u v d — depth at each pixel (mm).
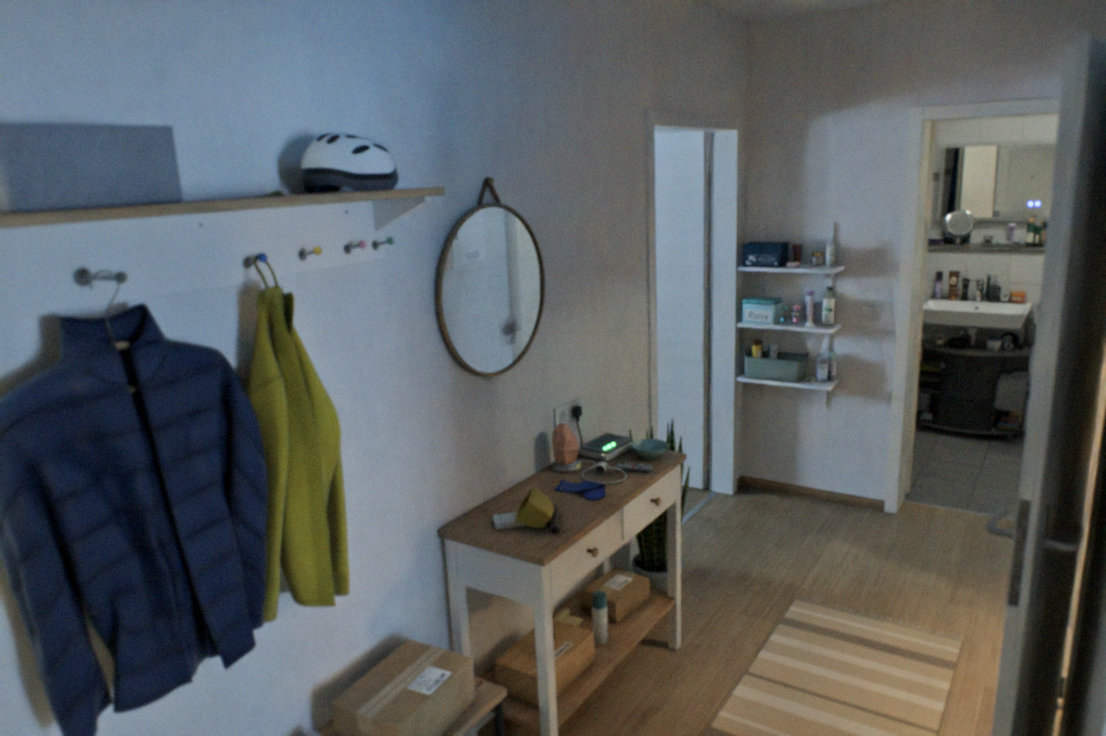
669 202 4295
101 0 1439
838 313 4114
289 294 1724
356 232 1984
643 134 3225
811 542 3897
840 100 3873
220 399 1623
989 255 5184
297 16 1795
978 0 3462
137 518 1481
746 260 4135
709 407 4479
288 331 1728
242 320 1759
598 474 2743
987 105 3521
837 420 4245
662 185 4295
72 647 1375
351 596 2122
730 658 3007
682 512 3286
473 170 2364
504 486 2661
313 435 1746
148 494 1470
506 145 2484
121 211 1276
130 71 1497
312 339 1927
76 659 1382
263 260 1694
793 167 4072
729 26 3847
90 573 1393
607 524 2486
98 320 1419
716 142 4094
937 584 3455
